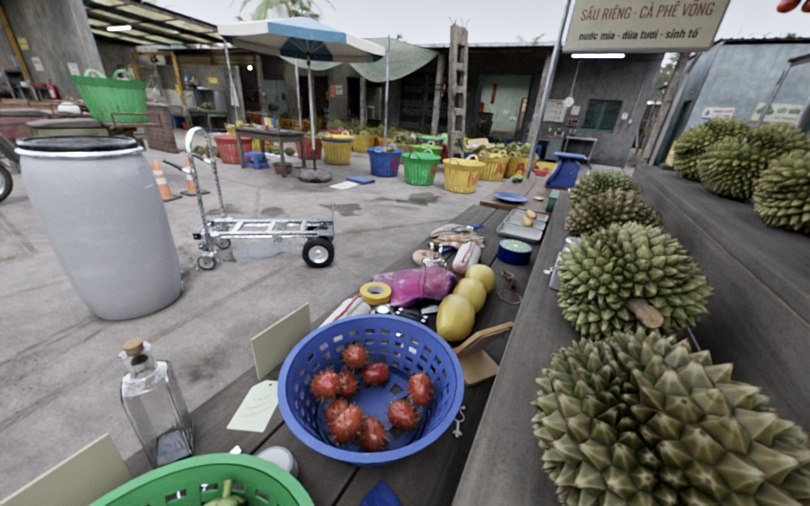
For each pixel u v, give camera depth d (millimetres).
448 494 386
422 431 450
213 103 10397
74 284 1612
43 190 1384
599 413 198
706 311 354
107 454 329
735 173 659
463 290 721
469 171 4897
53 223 1449
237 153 6363
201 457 319
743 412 167
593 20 2539
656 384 193
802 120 2221
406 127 12536
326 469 401
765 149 617
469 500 250
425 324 687
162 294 1826
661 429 171
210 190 4246
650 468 170
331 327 521
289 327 533
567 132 9904
